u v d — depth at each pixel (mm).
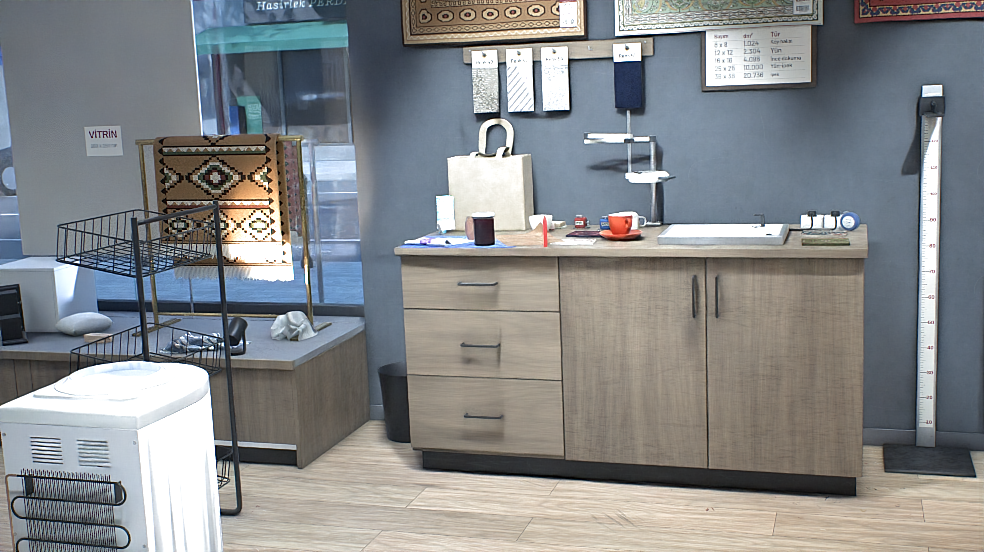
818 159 4553
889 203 4502
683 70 4651
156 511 2184
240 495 4171
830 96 4501
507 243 4349
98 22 5429
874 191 4511
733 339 4095
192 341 4854
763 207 4647
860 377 3987
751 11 4518
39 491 2191
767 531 3846
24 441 2212
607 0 4695
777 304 4030
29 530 2244
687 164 4708
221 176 5058
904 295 4542
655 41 4665
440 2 4878
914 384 4586
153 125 5432
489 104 4867
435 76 4965
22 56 5583
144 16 5351
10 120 5664
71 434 2176
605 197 4832
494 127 4924
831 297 3971
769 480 4212
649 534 3862
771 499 4130
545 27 4766
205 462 2340
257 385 4669
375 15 5000
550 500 4211
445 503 4225
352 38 5049
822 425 4052
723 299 4083
